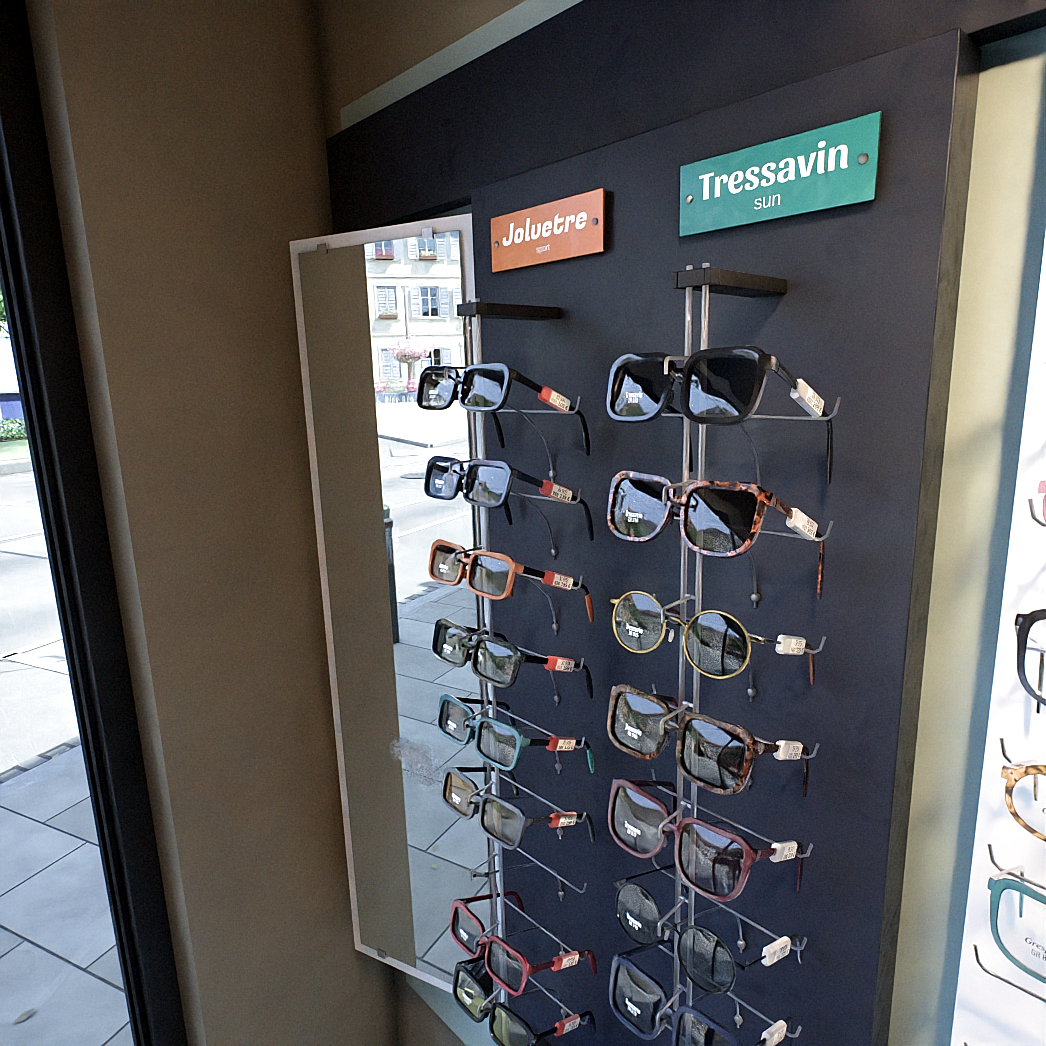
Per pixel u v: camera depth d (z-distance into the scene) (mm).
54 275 855
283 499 1169
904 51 485
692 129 609
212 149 1001
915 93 484
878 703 572
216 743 1070
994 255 511
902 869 627
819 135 526
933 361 507
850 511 563
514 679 699
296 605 1212
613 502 570
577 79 718
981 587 552
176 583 989
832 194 526
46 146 838
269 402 1128
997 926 407
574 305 738
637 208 662
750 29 583
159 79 919
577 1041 944
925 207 491
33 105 822
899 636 551
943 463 558
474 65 822
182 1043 1100
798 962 668
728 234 600
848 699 590
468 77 832
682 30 627
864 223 521
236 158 1040
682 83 635
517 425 832
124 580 944
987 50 495
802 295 563
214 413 1031
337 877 1361
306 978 1295
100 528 928
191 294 983
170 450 967
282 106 1116
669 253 645
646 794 602
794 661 620
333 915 1356
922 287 500
